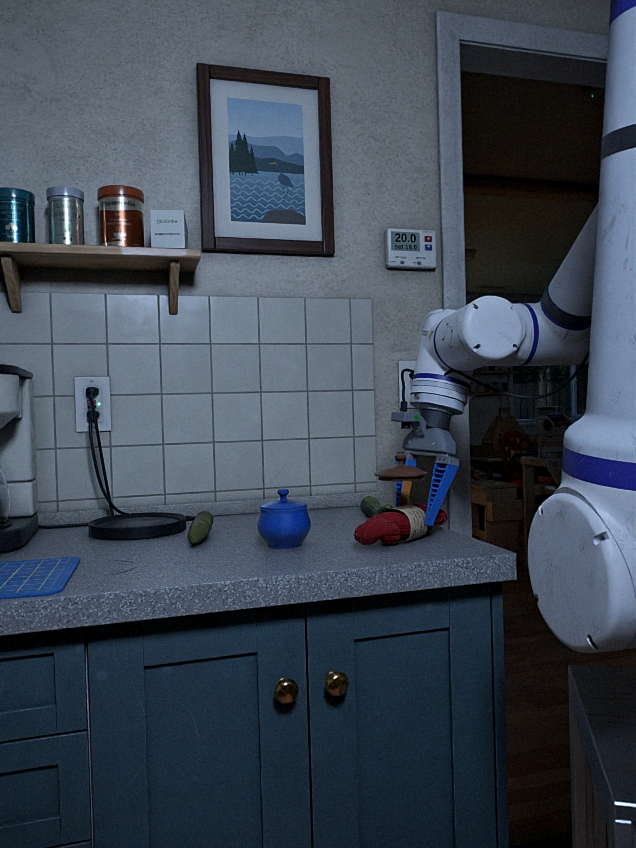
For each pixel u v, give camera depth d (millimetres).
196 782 921
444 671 1023
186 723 917
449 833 1027
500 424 7298
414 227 1601
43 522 1361
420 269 1606
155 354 1430
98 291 1406
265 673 939
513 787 2000
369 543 1054
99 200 1325
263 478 1496
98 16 1402
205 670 924
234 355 1477
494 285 7002
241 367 1481
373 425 1567
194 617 912
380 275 1578
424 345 1157
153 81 1433
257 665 937
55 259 1302
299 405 1518
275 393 1502
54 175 1381
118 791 886
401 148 1590
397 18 1585
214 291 1472
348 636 972
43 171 1375
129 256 1295
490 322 1000
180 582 883
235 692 935
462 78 2586
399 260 1563
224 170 1464
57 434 1378
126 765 888
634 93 589
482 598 1031
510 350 1005
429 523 1113
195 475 1455
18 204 1267
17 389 1160
